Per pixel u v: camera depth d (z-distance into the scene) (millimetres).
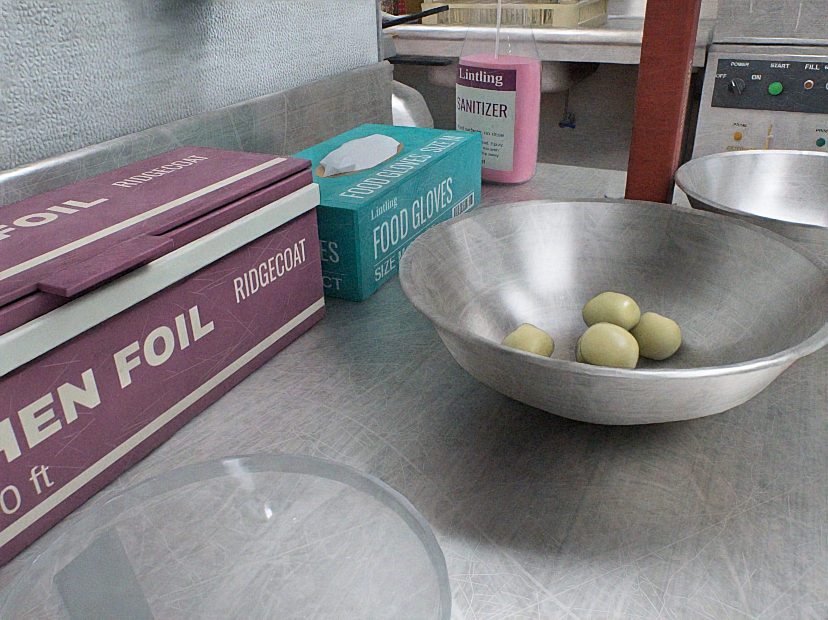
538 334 413
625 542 304
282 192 425
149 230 341
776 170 615
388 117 883
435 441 369
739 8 1839
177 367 372
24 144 490
